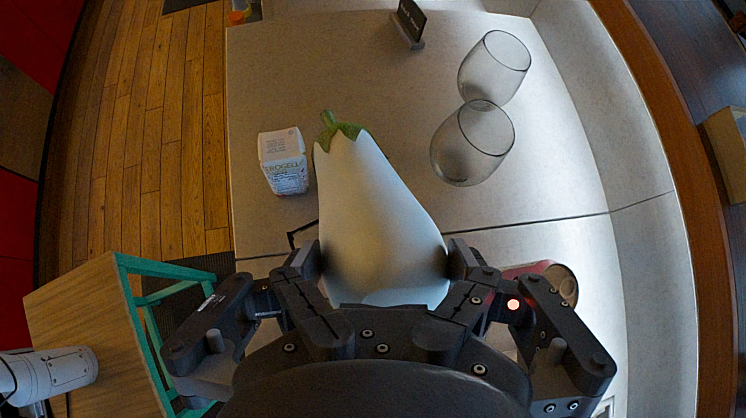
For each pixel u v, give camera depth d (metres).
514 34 0.397
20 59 1.126
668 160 0.214
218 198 1.347
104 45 1.589
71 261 1.374
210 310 0.110
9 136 1.115
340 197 0.175
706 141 0.165
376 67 0.402
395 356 0.079
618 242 0.329
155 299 1.161
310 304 0.098
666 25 0.189
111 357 0.559
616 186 0.319
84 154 1.460
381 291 0.141
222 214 1.335
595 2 0.239
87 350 0.552
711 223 0.163
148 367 0.569
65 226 1.407
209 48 1.487
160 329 1.282
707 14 0.187
